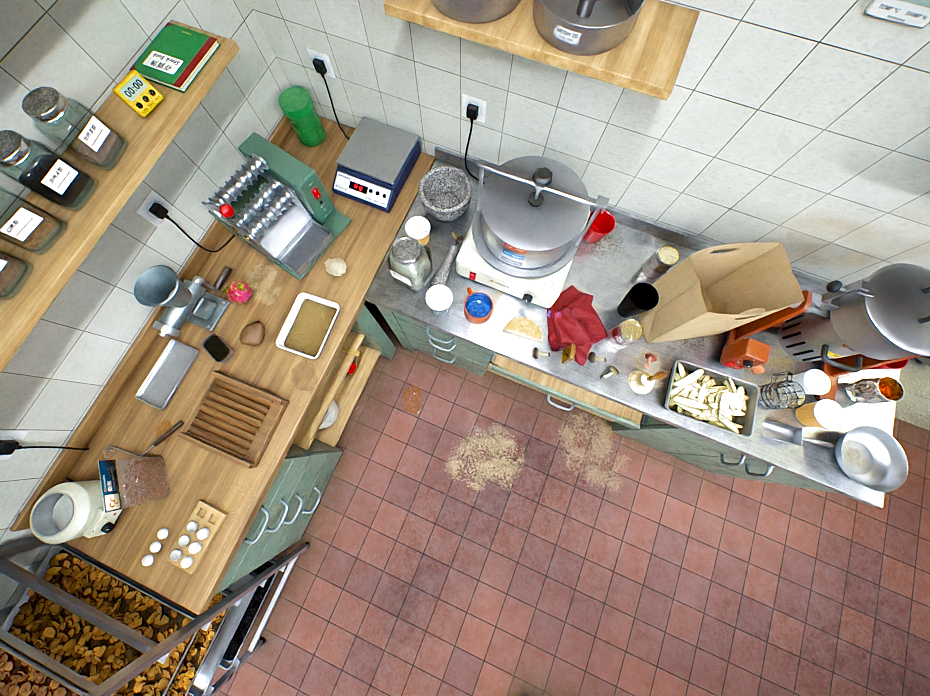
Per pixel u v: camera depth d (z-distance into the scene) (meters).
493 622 1.781
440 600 1.808
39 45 0.768
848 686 1.697
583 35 0.671
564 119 1.082
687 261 0.992
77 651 1.113
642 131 1.020
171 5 0.960
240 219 1.186
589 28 0.657
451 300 1.185
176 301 1.108
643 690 1.704
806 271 1.240
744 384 1.180
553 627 1.772
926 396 2.024
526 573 1.832
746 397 1.182
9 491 1.041
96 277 1.040
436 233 1.368
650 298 1.181
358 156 1.344
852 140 0.838
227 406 1.191
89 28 0.830
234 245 1.366
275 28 1.201
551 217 1.033
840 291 0.913
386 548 1.869
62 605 1.014
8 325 0.757
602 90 0.961
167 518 1.132
